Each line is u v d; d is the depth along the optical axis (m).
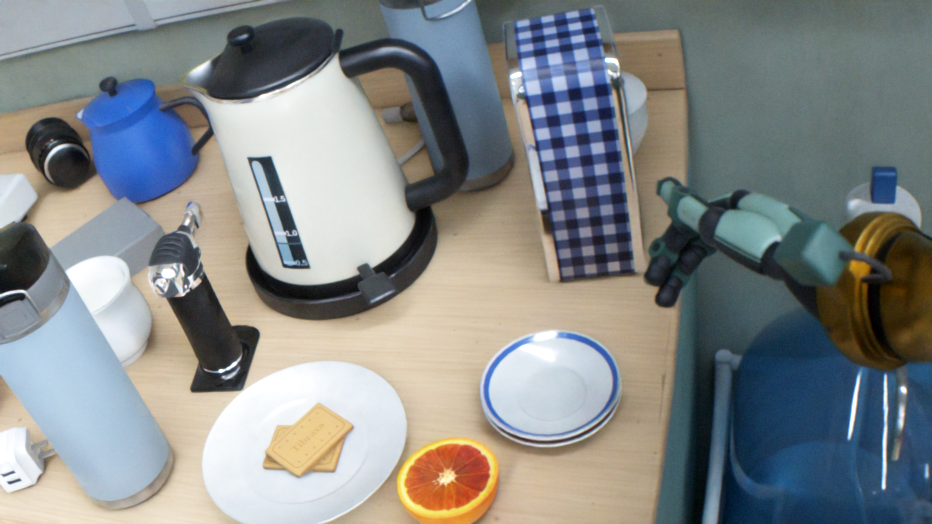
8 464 0.827
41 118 1.261
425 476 0.607
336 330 0.791
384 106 0.974
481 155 0.780
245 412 0.765
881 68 0.634
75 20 1.084
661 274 0.423
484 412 0.657
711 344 0.991
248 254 0.884
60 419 0.700
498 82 0.873
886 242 0.282
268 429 0.751
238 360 0.811
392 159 0.754
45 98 1.270
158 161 1.033
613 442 0.582
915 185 0.687
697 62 0.754
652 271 0.426
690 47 0.748
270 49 0.710
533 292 0.705
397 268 0.782
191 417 0.809
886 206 0.575
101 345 0.691
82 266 0.900
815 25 0.650
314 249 0.768
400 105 0.962
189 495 0.751
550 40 0.583
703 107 0.785
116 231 0.999
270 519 0.679
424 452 0.623
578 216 0.640
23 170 1.289
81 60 1.183
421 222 0.806
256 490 0.714
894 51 0.614
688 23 0.731
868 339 0.288
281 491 0.702
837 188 0.749
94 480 0.747
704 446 1.116
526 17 0.828
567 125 0.589
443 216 0.817
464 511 0.569
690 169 0.807
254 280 0.853
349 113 0.706
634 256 0.643
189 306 0.767
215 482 0.728
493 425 0.625
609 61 0.546
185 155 1.047
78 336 0.667
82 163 1.155
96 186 1.159
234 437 0.755
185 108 1.123
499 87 0.877
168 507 0.754
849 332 0.292
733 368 0.949
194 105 1.004
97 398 0.694
